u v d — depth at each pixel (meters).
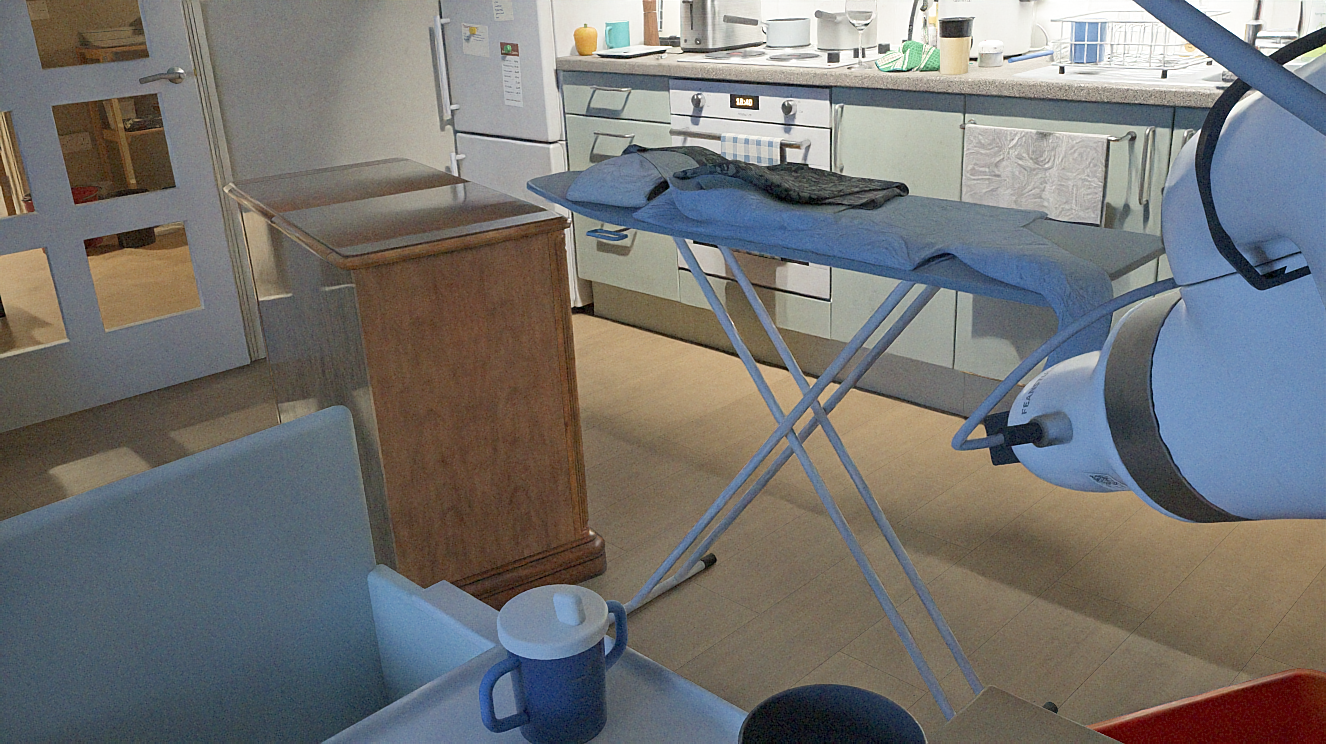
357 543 0.995
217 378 3.664
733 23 3.459
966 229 1.591
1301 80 0.133
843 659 2.083
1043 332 2.768
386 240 2.035
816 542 2.486
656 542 2.522
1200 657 2.034
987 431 0.444
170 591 0.880
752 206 1.586
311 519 0.956
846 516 2.589
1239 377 0.315
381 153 4.005
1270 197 0.249
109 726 0.868
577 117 3.746
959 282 1.393
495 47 3.862
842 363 1.694
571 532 2.367
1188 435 0.335
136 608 0.863
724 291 3.499
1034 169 2.593
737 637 2.166
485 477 2.218
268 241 2.497
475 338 2.122
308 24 3.710
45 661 0.823
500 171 4.045
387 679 1.043
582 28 3.707
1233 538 2.411
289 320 2.502
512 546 2.297
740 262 3.411
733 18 3.444
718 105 3.292
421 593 0.948
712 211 1.618
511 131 3.933
